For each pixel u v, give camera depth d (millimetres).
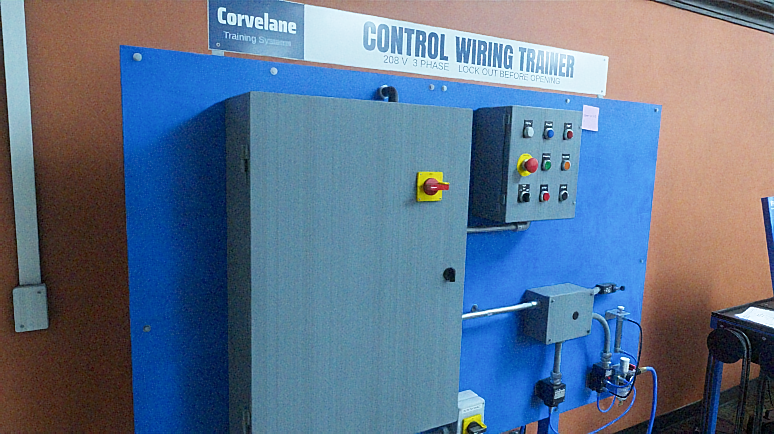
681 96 2616
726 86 2809
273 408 1007
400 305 1126
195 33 1443
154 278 1055
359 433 1116
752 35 2871
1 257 1288
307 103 960
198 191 1076
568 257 1681
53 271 1348
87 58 1324
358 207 1042
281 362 1002
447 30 1338
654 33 2444
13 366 1331
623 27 2329
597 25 2244
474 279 1490
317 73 1172
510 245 1544
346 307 1059
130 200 1014
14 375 1335
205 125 1066
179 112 1038
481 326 1528
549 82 1543
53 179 1321
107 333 1432
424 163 1108
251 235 940
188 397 1122
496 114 1346
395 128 1061
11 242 1294
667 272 2760
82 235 1370
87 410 1432
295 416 1033
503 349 1587
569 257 1683
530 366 1658
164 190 1043
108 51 1345
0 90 1244
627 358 1853
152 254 1047
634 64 2401
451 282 1189
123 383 1470
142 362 1065
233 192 1042
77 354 1401
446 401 1230
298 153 964
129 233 1021
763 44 2941
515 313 1592
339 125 998
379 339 1110
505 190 1327
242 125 955
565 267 1680
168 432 1110
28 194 1281
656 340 2793
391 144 1061
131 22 1362
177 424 1118
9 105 1239
